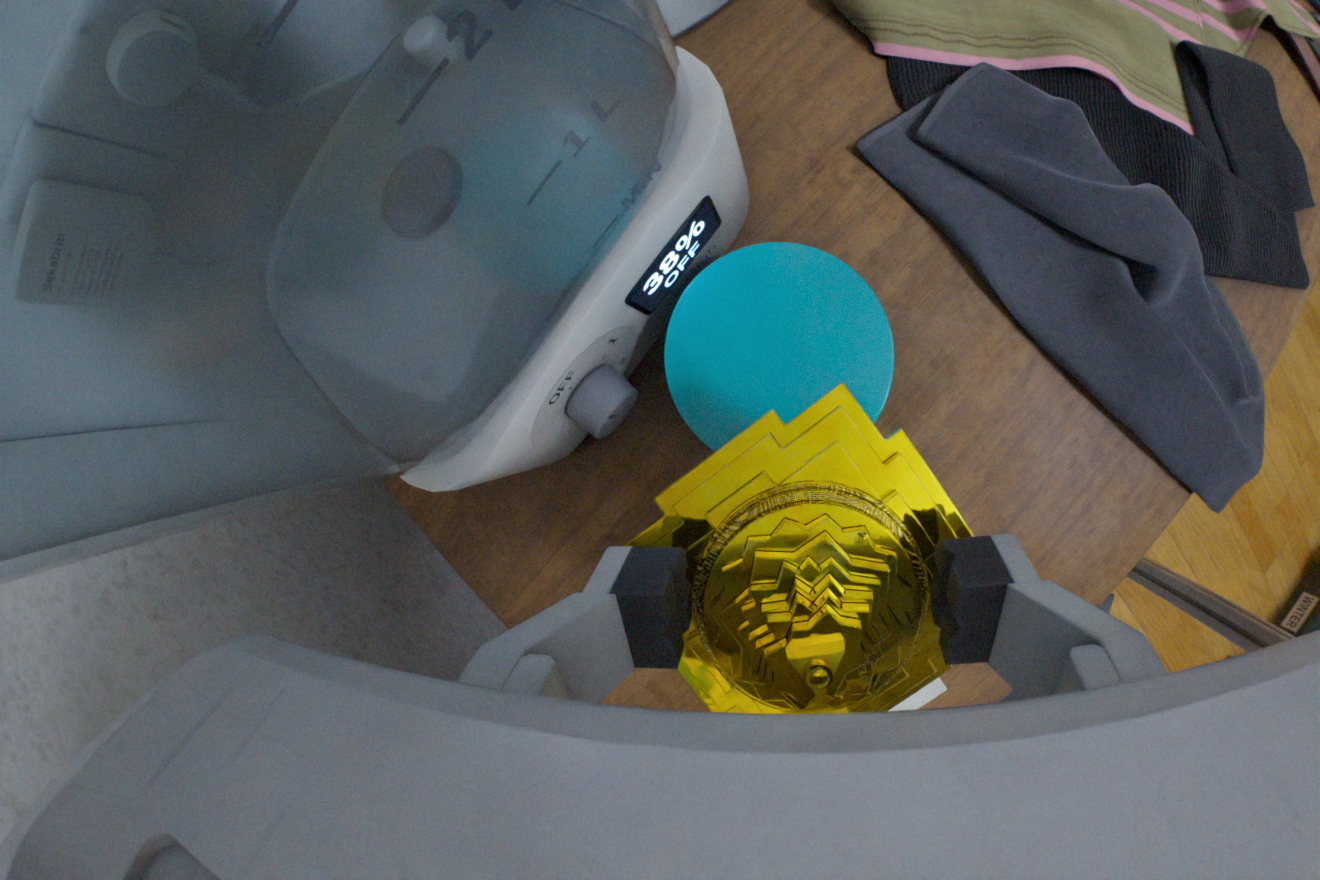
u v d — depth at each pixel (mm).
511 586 257
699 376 178
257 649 64
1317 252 146
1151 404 172
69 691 110
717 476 117
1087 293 180
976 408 205
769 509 104
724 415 178
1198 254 151
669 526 124
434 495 261
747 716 51
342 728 50
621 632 90
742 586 98
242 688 55
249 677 58
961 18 173
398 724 51
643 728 51
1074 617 62
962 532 112
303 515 317
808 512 100
